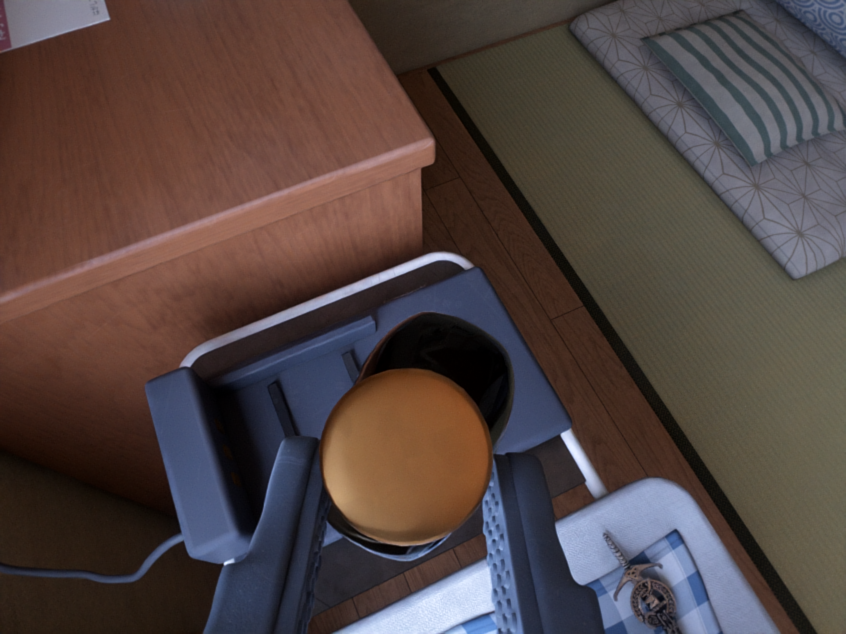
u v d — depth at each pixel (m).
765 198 1.413
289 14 0.503
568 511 1.160
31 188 0.421
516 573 0.102
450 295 0.482
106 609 0.637
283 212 0.430
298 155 0.431
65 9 0.511
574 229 1.465
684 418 1.242
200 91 0.463
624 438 1.224
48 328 0.436
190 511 0.353
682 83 1.546
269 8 0.508
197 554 0.344
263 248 0.467
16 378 0.468
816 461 1.195
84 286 0.404
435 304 0.478
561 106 1.656
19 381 0.473
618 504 0.397
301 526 0.106
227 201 0.413
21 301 0.390
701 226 1.464
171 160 0.431
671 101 1.564
